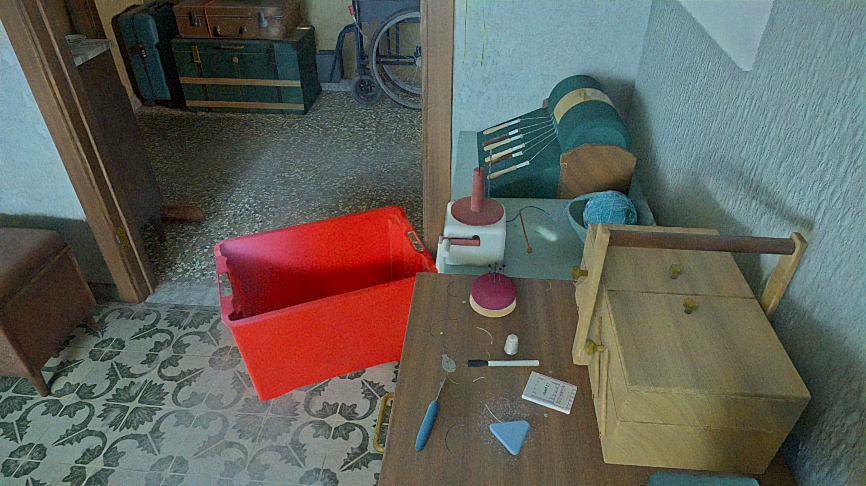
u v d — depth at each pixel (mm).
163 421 1559
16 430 1531
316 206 2482
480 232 927
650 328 586
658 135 1164
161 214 2344
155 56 3185
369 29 3396
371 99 3395
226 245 1686
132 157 1987
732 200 812
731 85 833
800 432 615
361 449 1490
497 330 764
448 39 1328
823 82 606
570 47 1328
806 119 635
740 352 559
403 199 2531
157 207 2162
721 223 844
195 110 3316
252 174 2719
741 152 791
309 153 2903
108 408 1594
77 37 1783
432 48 1344
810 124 627
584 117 1096
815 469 585
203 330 1851
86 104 1618
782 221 675
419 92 3506
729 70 842
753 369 541
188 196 2551
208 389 1652
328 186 2626
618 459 594
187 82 3206
